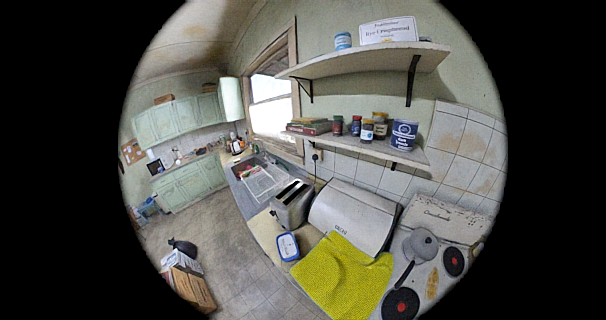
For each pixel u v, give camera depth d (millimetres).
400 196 456
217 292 360
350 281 253
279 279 674
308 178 919
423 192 364
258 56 805
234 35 843
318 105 613
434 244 215
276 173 972
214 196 1690
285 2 385
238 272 653
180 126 1175
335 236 399
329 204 485
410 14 137
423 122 302
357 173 600
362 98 440
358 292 205
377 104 407
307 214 529
